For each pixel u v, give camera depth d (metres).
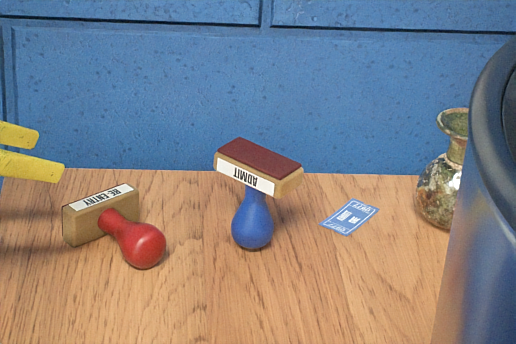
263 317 0.785
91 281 0.807
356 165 1.005
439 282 0.835
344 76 0.961
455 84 0.972
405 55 0.955
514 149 0.291
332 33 0.940
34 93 0.947
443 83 0.971
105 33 0.925
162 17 0.922
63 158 0.980
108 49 0.932
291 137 0.986
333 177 0.952
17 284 0.799
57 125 0.964
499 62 0.318
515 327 0.258
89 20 0.919
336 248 0.863
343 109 0.976
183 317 0.779
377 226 0.893
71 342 0.749
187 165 0.993
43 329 0.759
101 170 0.936
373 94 0.971
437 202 0.873
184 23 0.926
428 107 0.982
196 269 0.827
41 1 0.908
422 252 0.866
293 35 0.938
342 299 0.809
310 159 0.999
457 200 0.308
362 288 0.822
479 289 0.276
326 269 0.838
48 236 0.851
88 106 0.957
